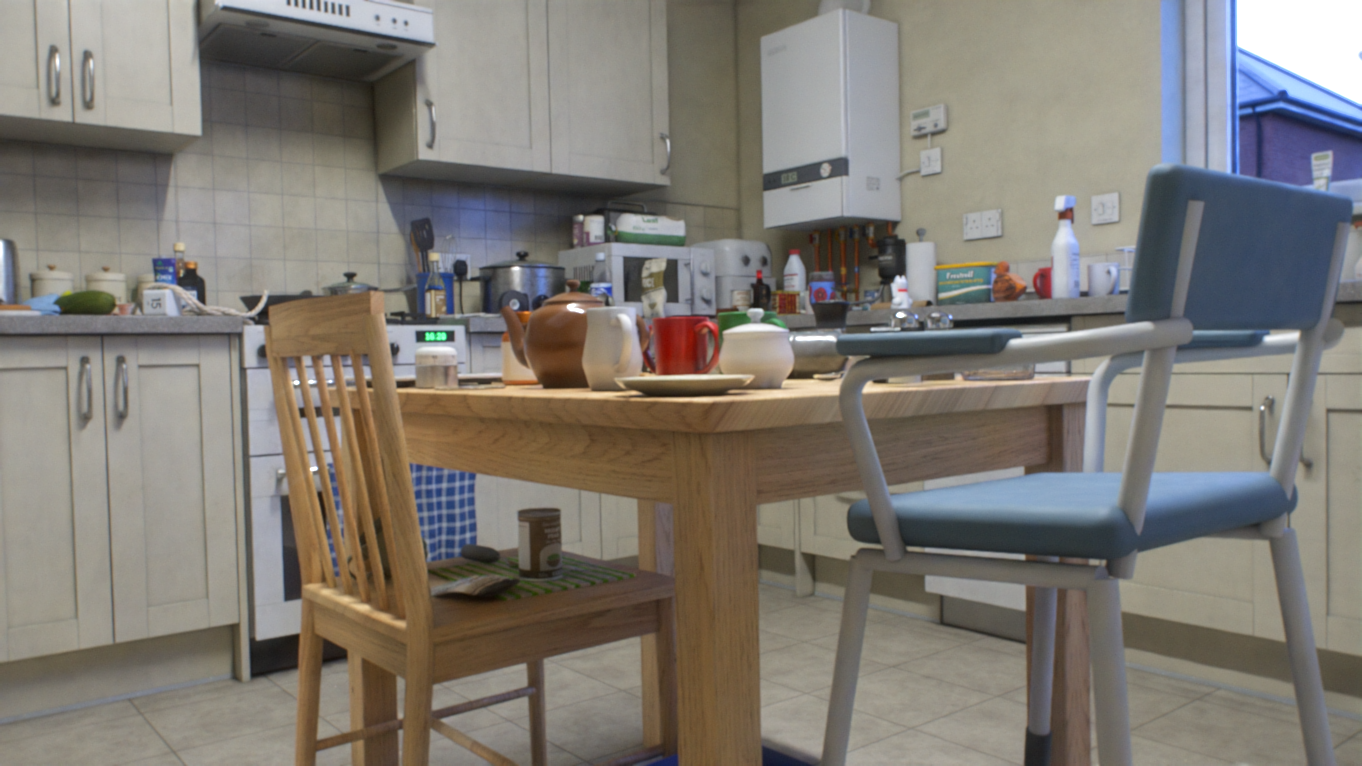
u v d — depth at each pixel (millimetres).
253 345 2577
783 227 3815
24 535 2309
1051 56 3232
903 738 2126
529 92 3387
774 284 3969
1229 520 943
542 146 3413
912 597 3084
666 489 1063
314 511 1542
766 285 3857
